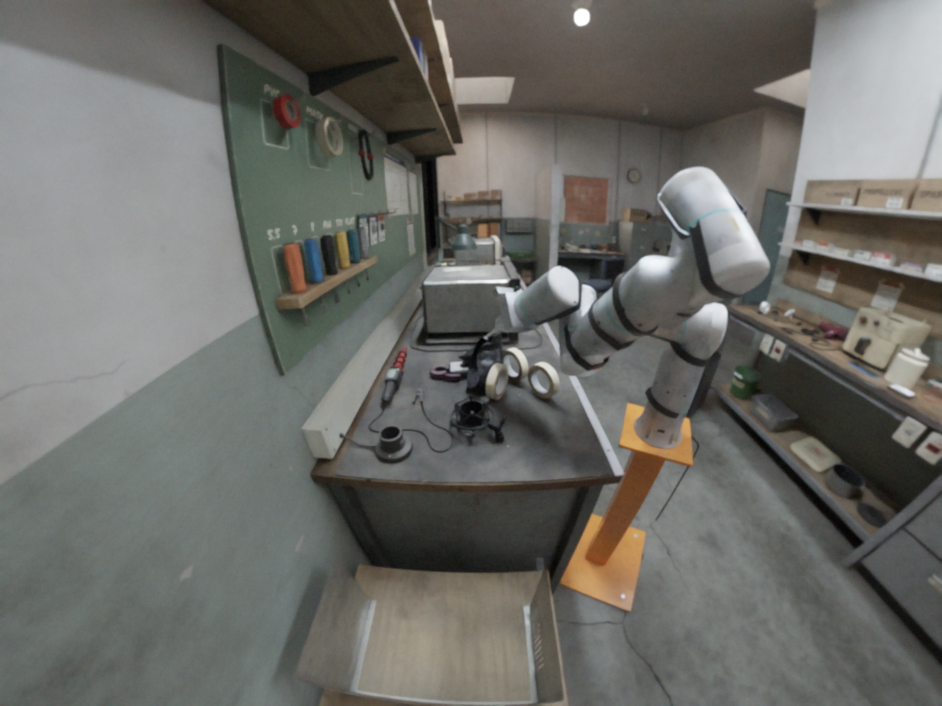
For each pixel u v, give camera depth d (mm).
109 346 210
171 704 175
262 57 376
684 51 1827
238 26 303
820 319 1377
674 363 660
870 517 793
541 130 4372
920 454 559
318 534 616
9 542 101
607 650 774
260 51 367
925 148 649
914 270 746
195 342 336
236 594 330
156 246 264
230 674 266
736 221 275
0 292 113
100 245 194
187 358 321
